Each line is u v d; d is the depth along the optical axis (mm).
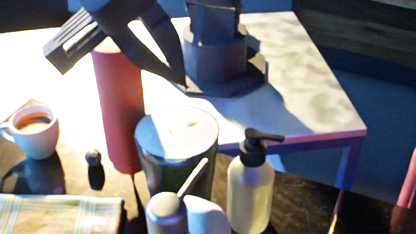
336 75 2164
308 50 1031
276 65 982
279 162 1392
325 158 1730
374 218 571
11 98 894
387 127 1868
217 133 497
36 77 951
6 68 980
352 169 878
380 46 2060
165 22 395
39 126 643
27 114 658
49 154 653
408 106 1980
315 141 823
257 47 1040
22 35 1095
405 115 1929
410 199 598
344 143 836
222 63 895
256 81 919
